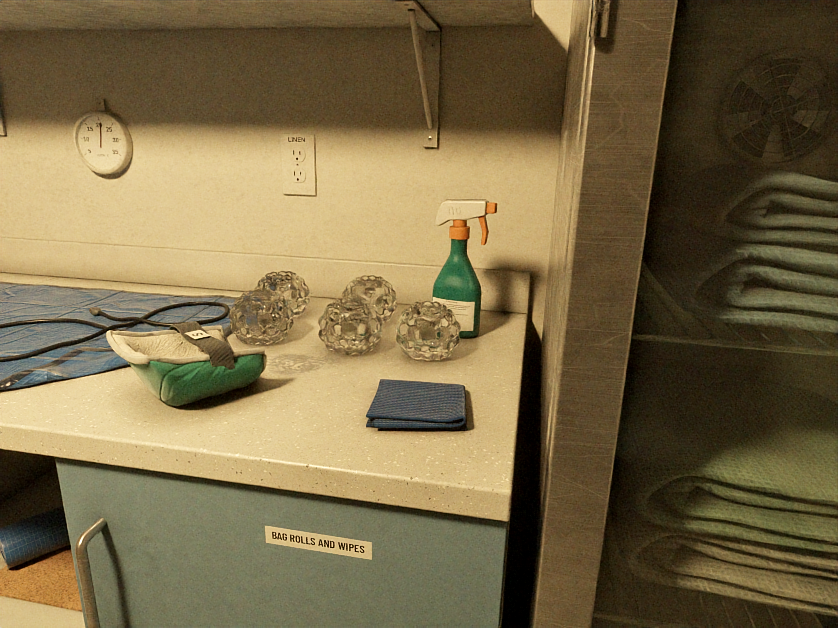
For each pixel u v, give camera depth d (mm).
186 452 616
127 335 728
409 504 579
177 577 684
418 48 903
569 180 573
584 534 578
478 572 599
